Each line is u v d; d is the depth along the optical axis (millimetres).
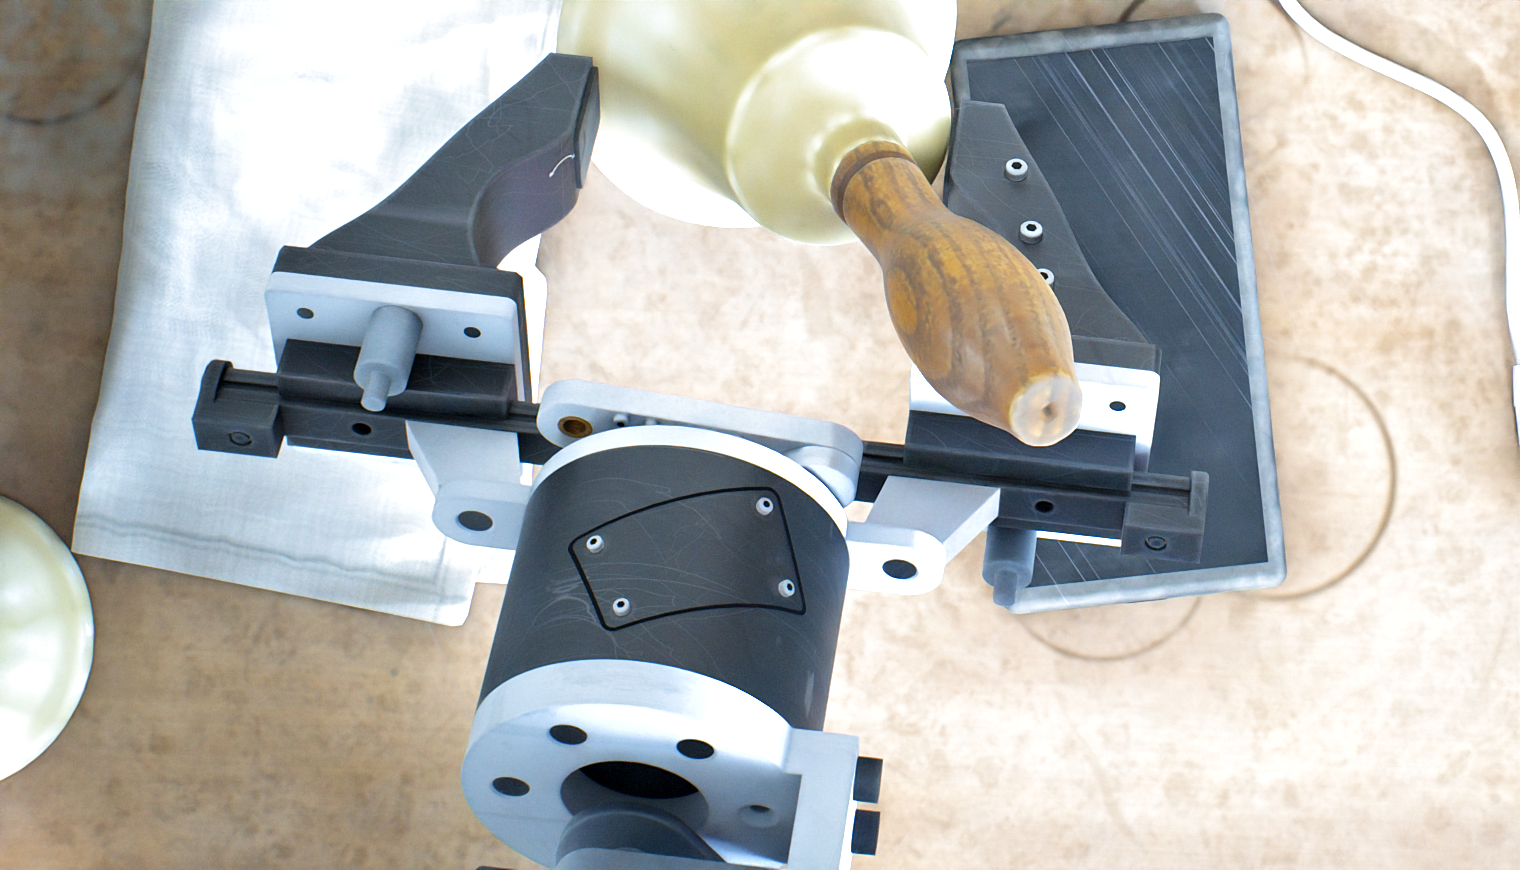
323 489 894
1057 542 879
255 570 892
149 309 890
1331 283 899
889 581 557
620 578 516
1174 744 889
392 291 557
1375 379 897
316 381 560
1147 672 890
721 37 604
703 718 502
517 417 565
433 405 562
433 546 892
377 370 549
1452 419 896
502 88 903
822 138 590
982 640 891
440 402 561
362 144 895
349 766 890
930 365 528
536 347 898
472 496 549
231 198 895
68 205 903
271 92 893
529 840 531
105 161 904
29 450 897
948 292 528
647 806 518
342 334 563
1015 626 892
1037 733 889
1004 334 518
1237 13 905
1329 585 891
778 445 546
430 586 890
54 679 882
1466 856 886
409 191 587
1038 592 878
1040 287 530
